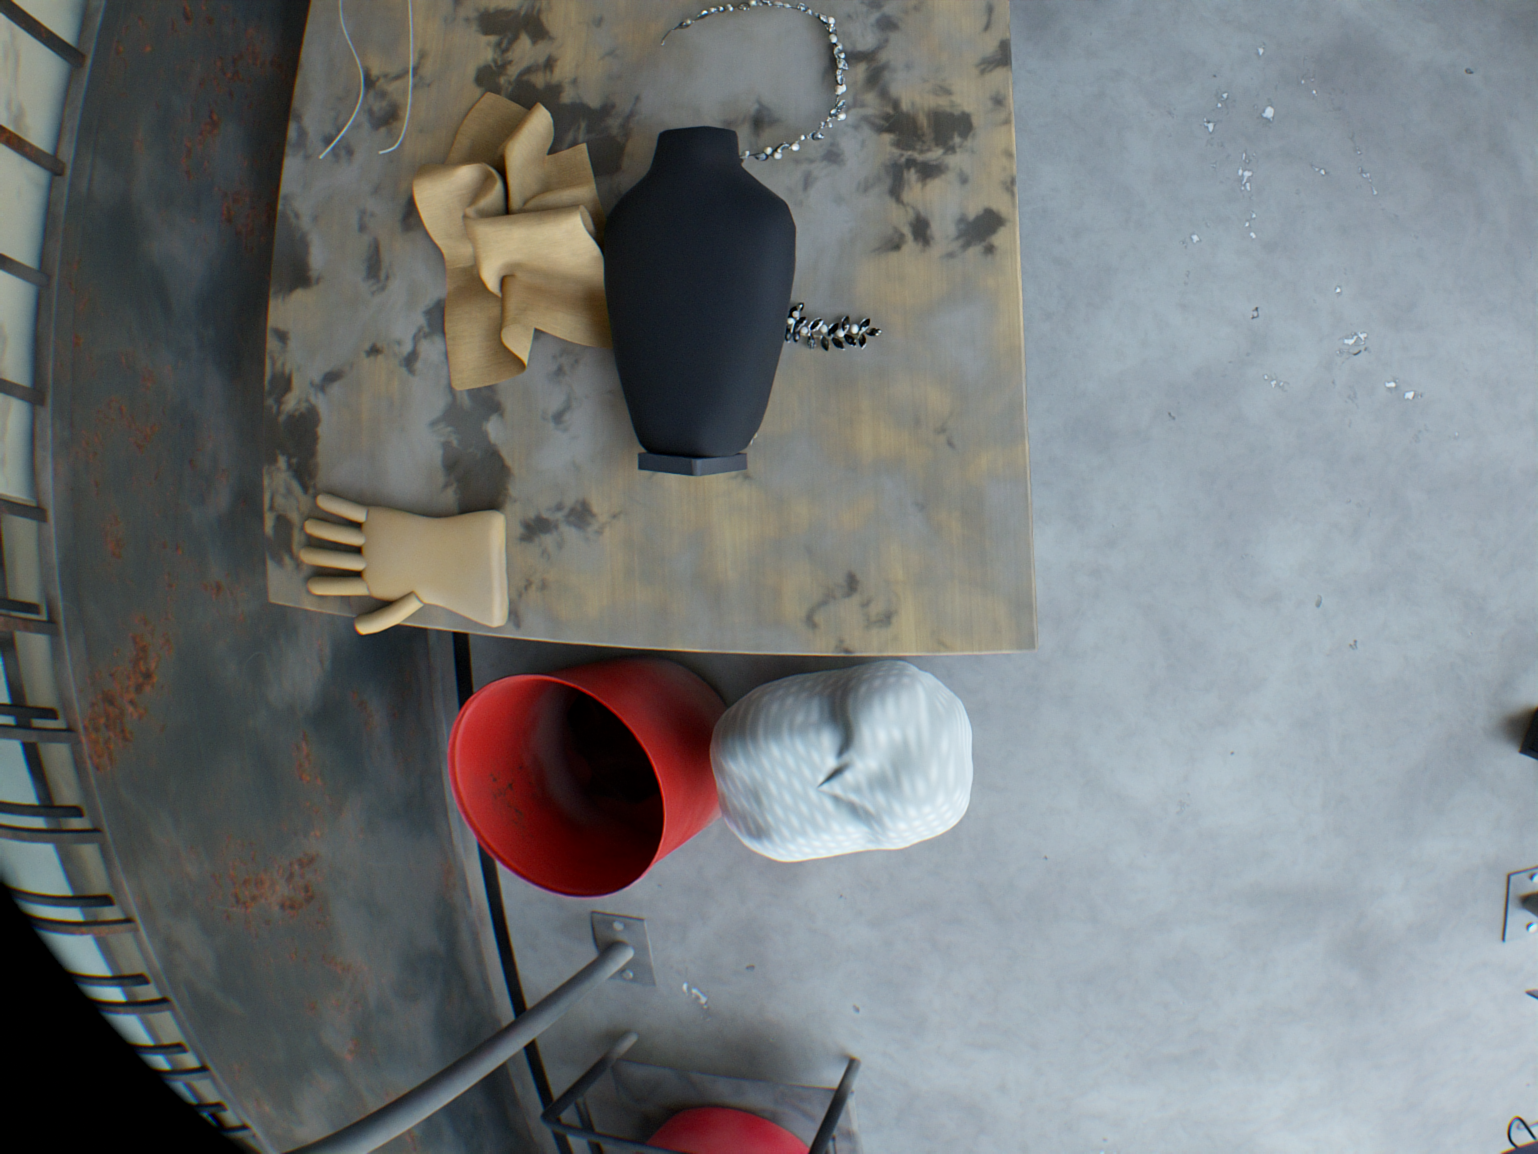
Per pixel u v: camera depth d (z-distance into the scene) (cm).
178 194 107.3
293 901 98.9
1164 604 171.7
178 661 93.1
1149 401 180.1
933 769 129.4
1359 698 166.6
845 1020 152.3
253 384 121.5
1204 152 190.6
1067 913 158.1
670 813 128.5
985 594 96.5
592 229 100.2
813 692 136.6
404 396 101.6
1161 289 184.8
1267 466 177.0
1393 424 178.2
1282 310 183.5
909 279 103.9
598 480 99.4
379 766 134.0
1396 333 182.0
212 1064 55.6
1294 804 162.2
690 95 109.0
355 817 122.8
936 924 157.8
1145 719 166.9
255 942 85.5
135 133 98.1
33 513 71.4
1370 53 194.8
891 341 102.5
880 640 95.5
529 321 97.3
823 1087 148.0
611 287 96.9
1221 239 186.7
